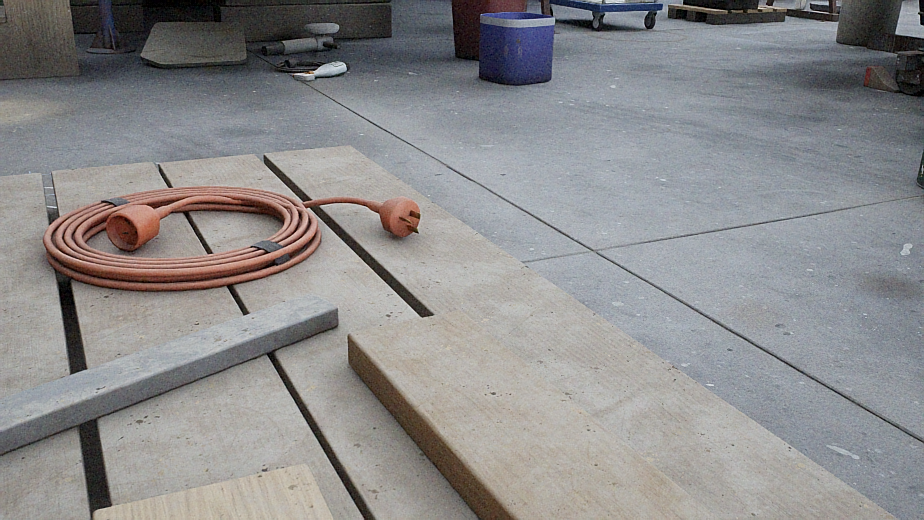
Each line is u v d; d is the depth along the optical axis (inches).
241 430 23.38
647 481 19.74
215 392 25.21
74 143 102.06
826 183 92.19
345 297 31.67
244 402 24.73
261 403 24.70
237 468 21.78
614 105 129.20
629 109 126.65
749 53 183.99
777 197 87.12
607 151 103.26
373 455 22.41
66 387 23.75
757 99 135.75
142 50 155.89
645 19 222.47
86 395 23.39
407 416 23.09
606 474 19.96
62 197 42.09
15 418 22.26
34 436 22.53
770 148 106.16
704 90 142.21
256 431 23.35
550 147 104.56
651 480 19.78
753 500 20.96
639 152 103.10
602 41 197.87
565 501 19.00
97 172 46.23
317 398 25.01
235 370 26.45
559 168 95.78
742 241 74.84
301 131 109.89
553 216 80.20
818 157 102.47
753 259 70.87
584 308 31.17
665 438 23.41
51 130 107.88
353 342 26.11
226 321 29.62
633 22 236.58
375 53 173.88
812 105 132.05
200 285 31.96
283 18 186.42
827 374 52.93
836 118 123.45
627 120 119.60
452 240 37.49
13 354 27.14
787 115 124.76
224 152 99.50
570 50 183.15
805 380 52.18
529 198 85.25
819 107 130.70
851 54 185.50
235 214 40.19
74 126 110.11
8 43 137.88
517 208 82.22
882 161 101.29
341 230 38.91
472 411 22.40
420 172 93.22
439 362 24.84
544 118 119.80
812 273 68.25
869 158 102.48
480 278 33.59
